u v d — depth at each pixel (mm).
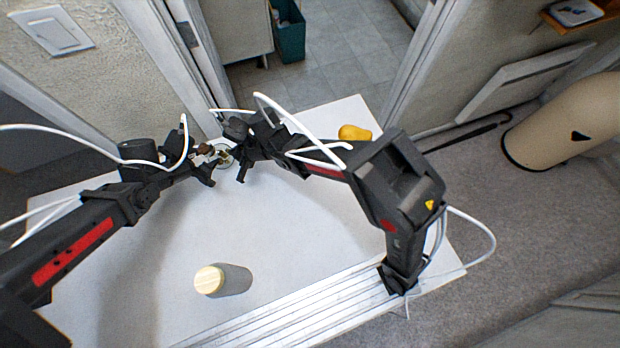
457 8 797
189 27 665
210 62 780
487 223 1521
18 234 1458
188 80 670
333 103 872
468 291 1369
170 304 617
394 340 1273
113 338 588
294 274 649
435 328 1296
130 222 418
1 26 448
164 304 617
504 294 1365
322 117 848
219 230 691
